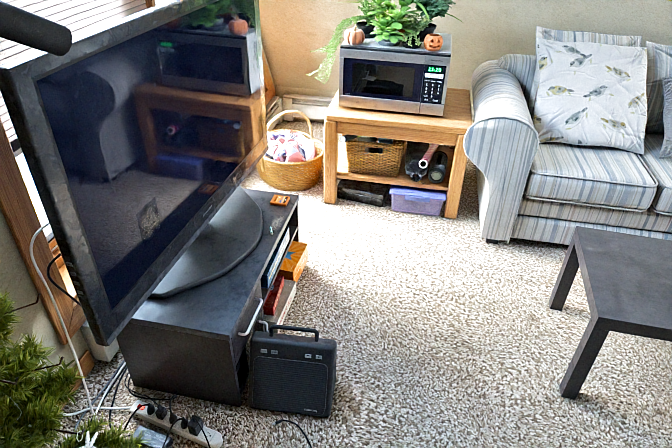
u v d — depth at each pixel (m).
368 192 2.652
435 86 2.300
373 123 2.371
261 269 1.679
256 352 1.581
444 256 2.336
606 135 2.282
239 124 1.902
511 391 1.715
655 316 1.473
